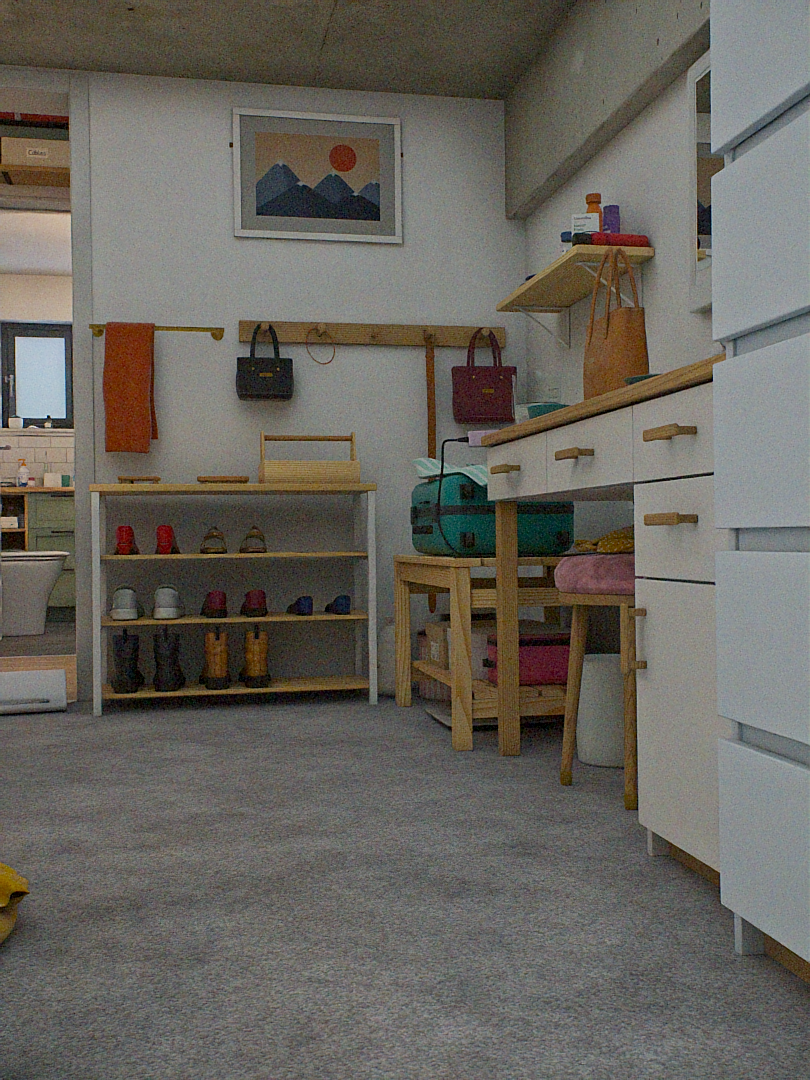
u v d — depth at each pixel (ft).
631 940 4.738
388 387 12.687
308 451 12.503
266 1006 4.116
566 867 5.780
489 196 12.933
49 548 23.772
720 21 4.519
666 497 5.579
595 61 10.165
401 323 12.721
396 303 12.711
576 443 6.828
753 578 4.294
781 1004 4.091
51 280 25.198
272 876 5.687
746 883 4.382
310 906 5.217
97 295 12.064
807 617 3.931
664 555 5.610
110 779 8.054
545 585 11.647
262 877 5.673
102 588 11.876
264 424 12.408
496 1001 4.134
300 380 12.490
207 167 12.302
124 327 11.810
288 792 7.558
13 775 8.248
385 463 12.675
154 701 11.922
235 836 6.460
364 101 12.651
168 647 11.189
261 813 6.991
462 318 12.862
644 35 9.110
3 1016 4.073
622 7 9.550
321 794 7.486
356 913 5.112
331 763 8.511
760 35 4.214
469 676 8.953
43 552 20.500
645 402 5.817
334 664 12.548
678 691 5.472
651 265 9.568
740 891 4.430
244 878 5.661
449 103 12.845
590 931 4.848
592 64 10.238
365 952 4.633
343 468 11.682
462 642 8.944
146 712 11.167
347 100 12.613
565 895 5.333
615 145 10.327
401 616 11.306
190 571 12.241
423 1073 3.591
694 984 4.274
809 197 3.896
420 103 12.778
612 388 6.913
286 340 12.396
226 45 11.468
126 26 11.036
